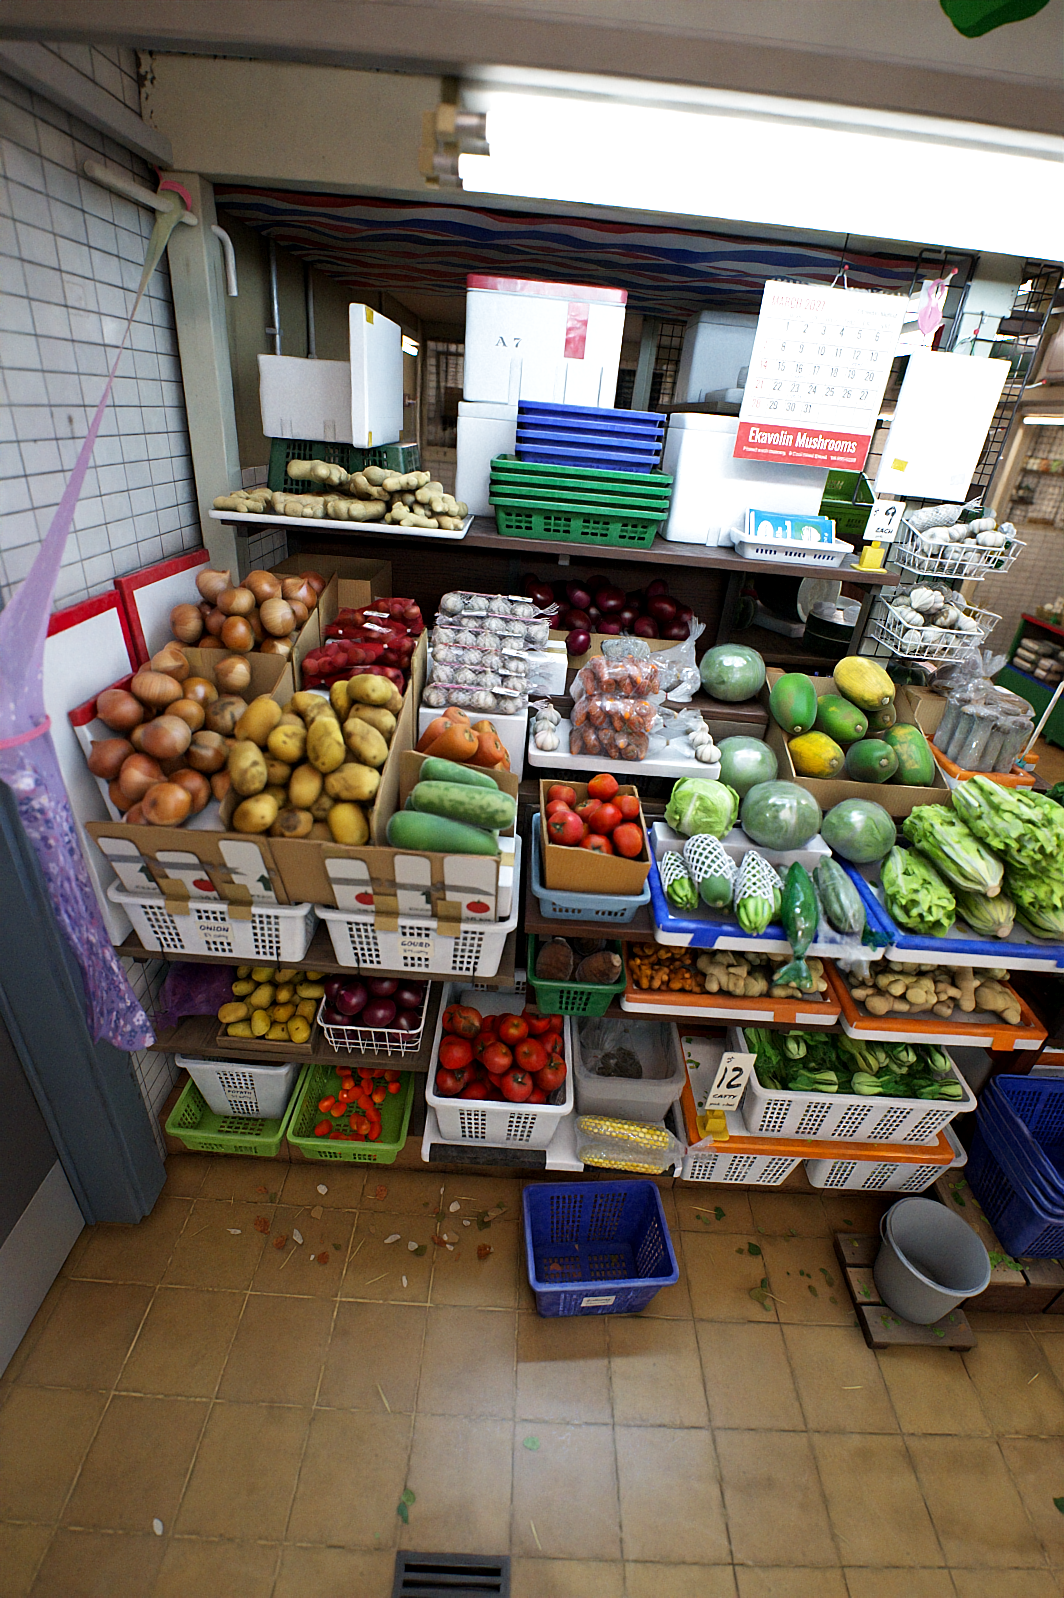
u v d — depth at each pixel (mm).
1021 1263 1573
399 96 1279
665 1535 1236
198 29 802
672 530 1693
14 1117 1341
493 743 1326
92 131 1163
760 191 1106
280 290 2062
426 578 2044
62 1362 1381
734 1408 1416
